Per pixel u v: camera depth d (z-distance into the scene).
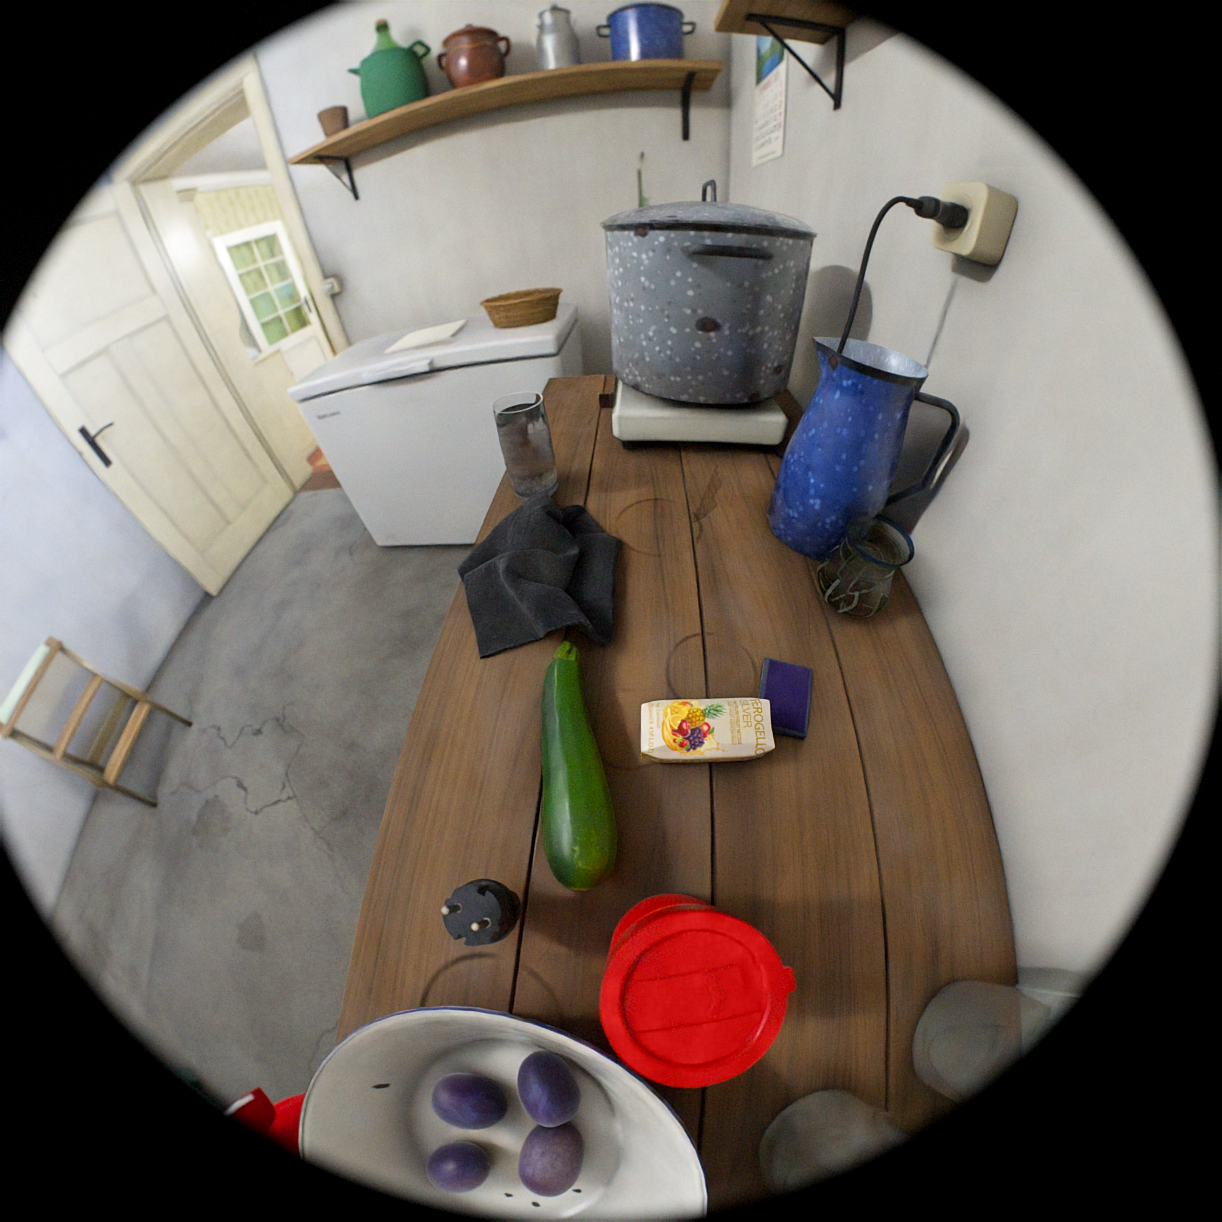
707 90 0.647
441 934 0.215
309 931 0.724
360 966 0.195
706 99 0.674
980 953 0.147
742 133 0.662
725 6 0.192
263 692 1.247
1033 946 0.126
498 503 0.527
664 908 0.156
